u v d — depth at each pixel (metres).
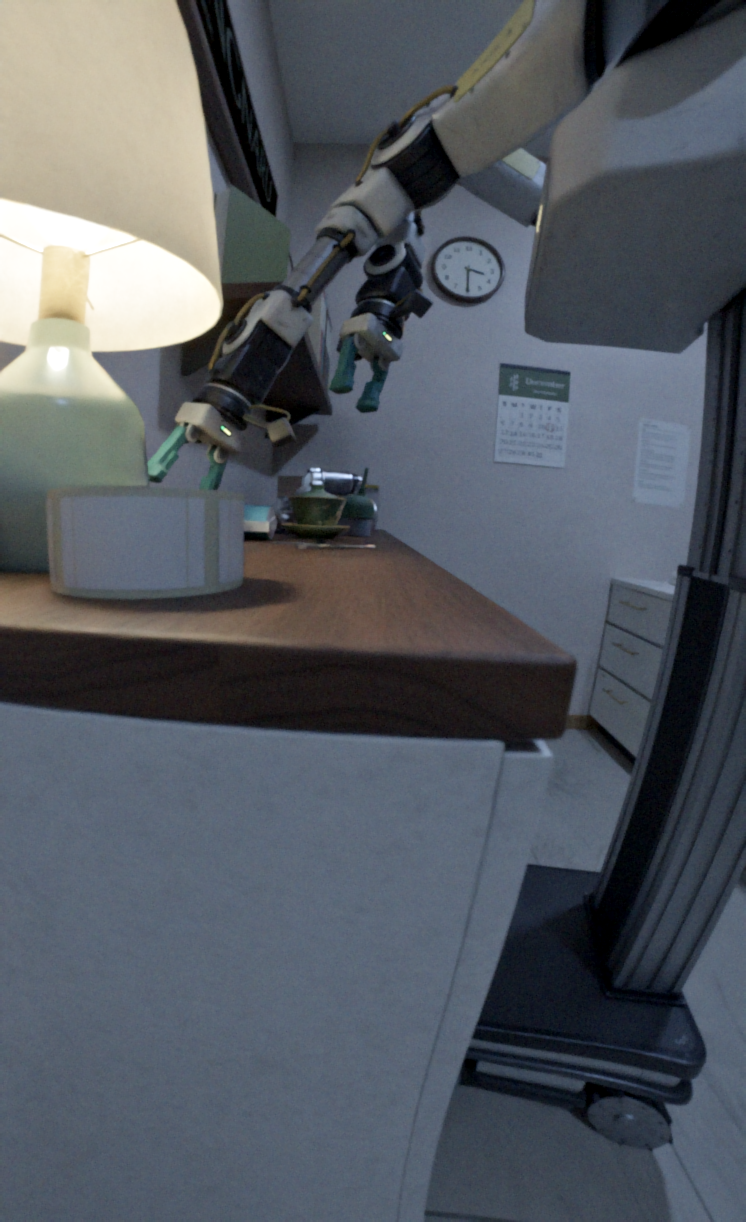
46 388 0.228
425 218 1.607
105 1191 0.230
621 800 1.529
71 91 0.167
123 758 0.146
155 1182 0.227
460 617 0.184
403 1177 0.226
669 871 0.519
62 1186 0.229
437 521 1.919
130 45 0.183
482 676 0.136
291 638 0.140
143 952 0.170
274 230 0.909
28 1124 0.215
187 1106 0.205
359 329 0.506
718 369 0.502
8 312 0.305
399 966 0.167
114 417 0.259
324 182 1.574
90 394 0.245
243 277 0.874
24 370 0.232
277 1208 0.230
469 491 1.885
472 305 1.697
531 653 0.137
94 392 0.247
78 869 0.160
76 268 0.246
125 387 0.686
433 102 0.510
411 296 0.463
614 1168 0.532
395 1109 0.199
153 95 0.192
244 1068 0.192
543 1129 0.565
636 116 0.287
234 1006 0.177
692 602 0.577
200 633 0.140
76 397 0.238
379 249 0.513
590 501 1.877
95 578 0.185
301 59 1.219
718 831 0.492
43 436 0.230
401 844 0.151
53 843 0.157
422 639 0.147
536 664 0.135
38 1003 0.186
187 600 0.192
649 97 0.284
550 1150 0.544
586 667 2.054
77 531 0.181
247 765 0.145
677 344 0.603
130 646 0.137
